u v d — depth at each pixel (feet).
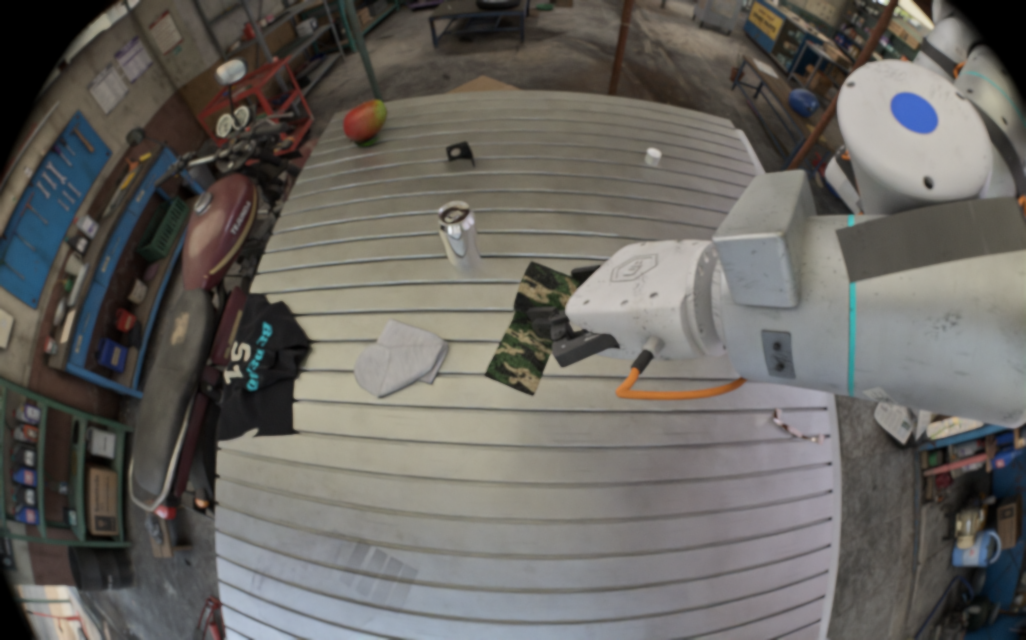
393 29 9.238
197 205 2.332
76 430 2.921
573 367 2.009
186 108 4.808
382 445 1.877
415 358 1.952
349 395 1.954
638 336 0.729
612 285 0.803
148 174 3.720
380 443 1.880
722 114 7.253
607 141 2.570
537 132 2.590
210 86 4.613
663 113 2.752
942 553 3.770
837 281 0.370
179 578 3.847
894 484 4.770
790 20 6.707
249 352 1.977
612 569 1.697
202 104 5.044
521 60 7.779
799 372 0.479
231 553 1.628
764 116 7.480
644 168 2.480
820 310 0.399
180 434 2.139
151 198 4.915
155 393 2.116
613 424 1.920
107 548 3.104
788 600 1.576
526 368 1.140
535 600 1.649
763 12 8.027
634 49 8.321
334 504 1.809
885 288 0.306
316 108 7.387
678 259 0.728
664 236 2.280
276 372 1.908
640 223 2.307
